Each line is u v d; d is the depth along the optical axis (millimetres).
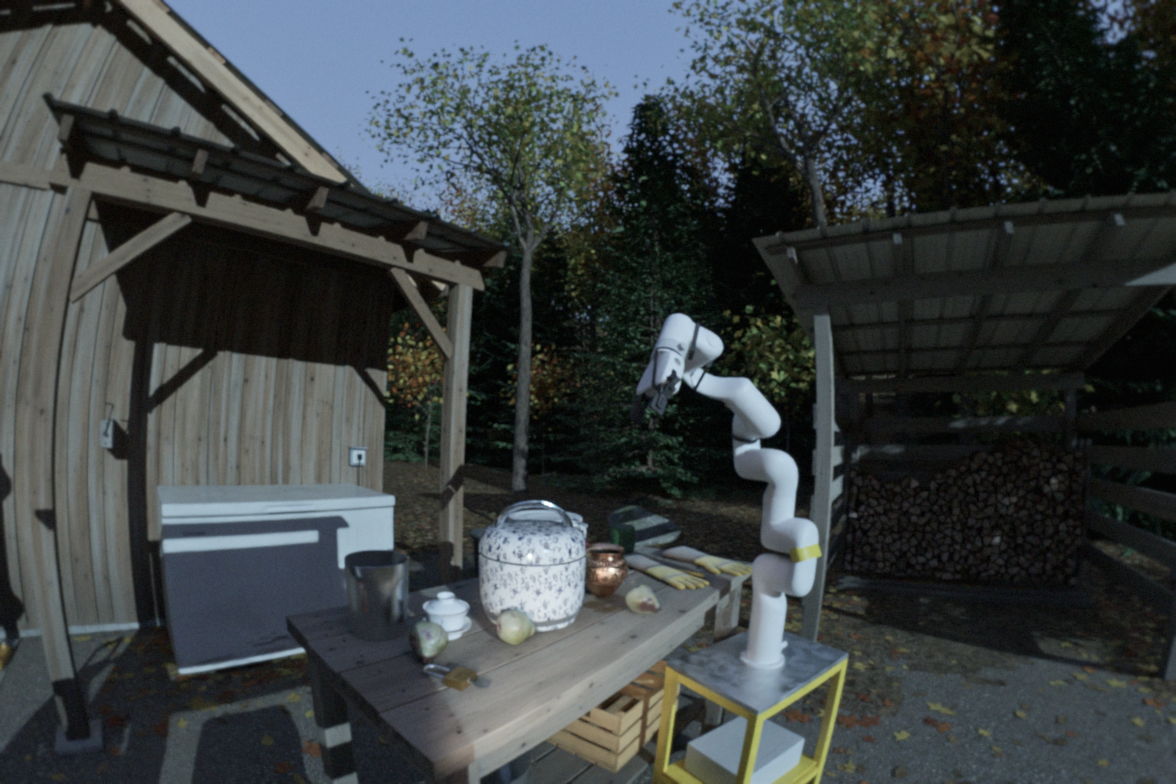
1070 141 3774
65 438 1606
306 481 2702
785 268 2550
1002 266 1736
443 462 2324
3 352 1347
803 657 1092
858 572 3488
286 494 2166
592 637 920
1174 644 926
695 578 1289
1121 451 1803
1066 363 2715
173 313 2072
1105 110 3054
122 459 1844
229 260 2314
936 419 3496
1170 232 1067
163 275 2013
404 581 878
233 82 1963
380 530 2373
